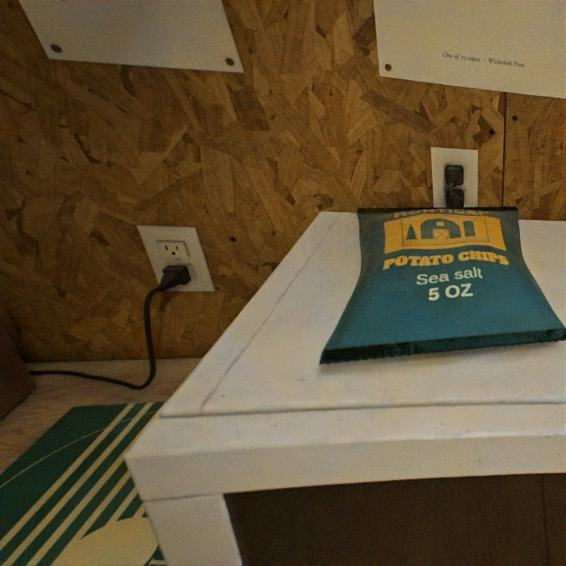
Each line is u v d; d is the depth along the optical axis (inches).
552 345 17.21
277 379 14.96
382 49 26.63
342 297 18.69
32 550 24.14
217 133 28.08
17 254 30.51
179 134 27.98
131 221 30.08
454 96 28.10
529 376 15.78
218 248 31.32
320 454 13.49
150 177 28.96
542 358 16.58
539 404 14.92
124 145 28.06
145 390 32.23
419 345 15.22
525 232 24.72
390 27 26.18
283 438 13.32
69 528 24.94
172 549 14.54
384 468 14.01
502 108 28.65
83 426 29.61
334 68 26.94
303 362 15.62
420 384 15.13
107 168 28.57
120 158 28.37
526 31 26.81
